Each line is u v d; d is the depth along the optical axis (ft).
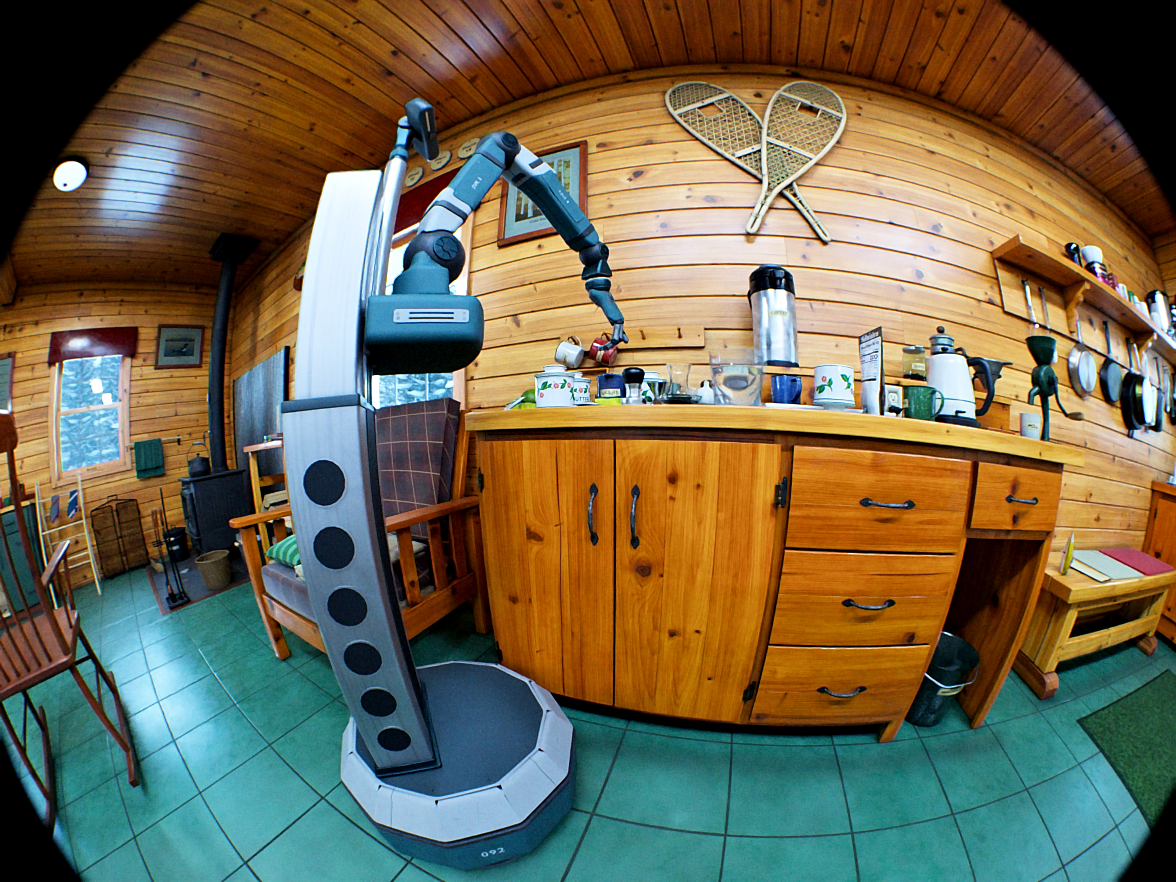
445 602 4.033
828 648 2.323
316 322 1.182
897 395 2.722
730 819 1.973
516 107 3.649
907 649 2.102
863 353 2.278
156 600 3.696
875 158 2.476
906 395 2.001
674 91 3.022
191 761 1.362
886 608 2.126
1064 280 1.475
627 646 2.820
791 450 2.239
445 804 1.473
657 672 2.788
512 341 4.572
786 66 2.276
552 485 2.739
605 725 3.170
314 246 1.072
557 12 1.718
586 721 3.228
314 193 4.609
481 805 1.551
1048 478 1.431
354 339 1.293
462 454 4.533
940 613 1.970
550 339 4.427
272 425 6.837
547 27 2.004
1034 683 1.907
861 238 2.946
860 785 1.948
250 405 7.205
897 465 1.951
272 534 7.773
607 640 2.864
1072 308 1.578
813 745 2.564
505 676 2.733
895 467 1.959
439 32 1.712
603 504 2.646
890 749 2.206
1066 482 2.342
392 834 1.358
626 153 3.530
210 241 4.125
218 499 5.666
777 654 2.454
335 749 2.360
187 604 3.988
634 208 3.719
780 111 2.692
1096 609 1.881
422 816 1.412
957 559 1.923
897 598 2.086
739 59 2.405
